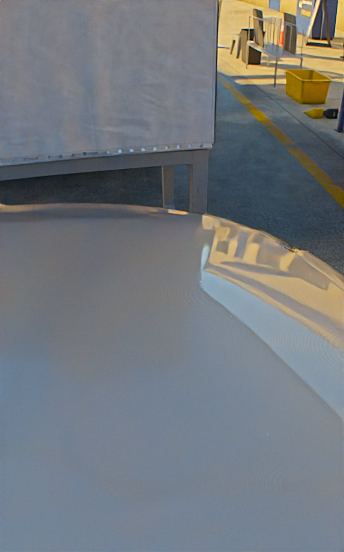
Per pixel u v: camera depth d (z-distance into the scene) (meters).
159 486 0.361
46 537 0.312
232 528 0.330
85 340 0.518
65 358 0.483
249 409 0.440
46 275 0.648
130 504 0.343
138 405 0.438
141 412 0.431
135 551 0.310
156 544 0.316
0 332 0.513
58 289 0.614
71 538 0.313
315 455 0.392
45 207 1.093
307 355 0.520
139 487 0.358
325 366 0.504
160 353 0.509
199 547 0.316
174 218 0.995
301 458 0.389
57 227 0.889
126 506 0.341
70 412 0.415
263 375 0.485
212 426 0.419
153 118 1.262
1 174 1.308
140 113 1.245
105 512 0.334
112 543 0.313
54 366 0.468
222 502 0.349
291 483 0.366
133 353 0.507
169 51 1.157
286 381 0.478
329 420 0.430
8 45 1.083
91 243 0.802
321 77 4.590
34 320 0.536
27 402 0.420
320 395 0.461
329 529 0.328
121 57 1.149
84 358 0.488
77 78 1.166
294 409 0.442
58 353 0.488
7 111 1.183
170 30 1.125
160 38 1.133
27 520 0.322
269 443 0.403
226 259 0.759
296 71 4.755
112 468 0.370
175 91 1.226
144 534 0.322
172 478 0.368
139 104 1.230
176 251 0.779
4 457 0.367
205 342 0.532
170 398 0.449
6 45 1.082
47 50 1.106
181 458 0.386
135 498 0.348
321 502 0.350
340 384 0.477
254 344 0.533
